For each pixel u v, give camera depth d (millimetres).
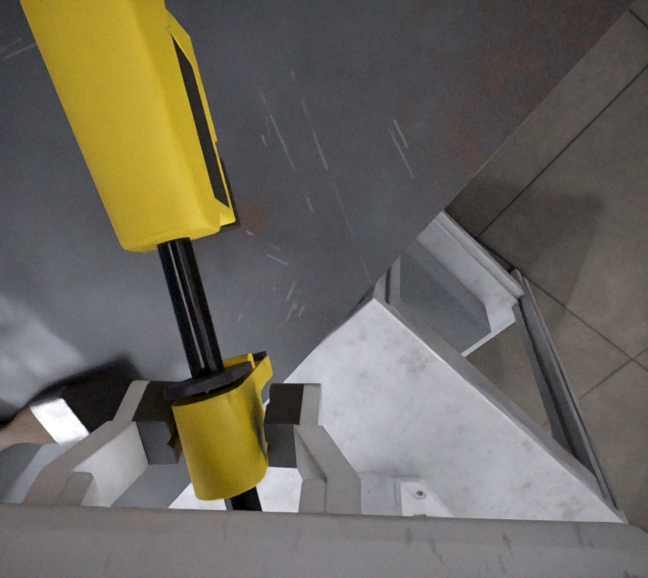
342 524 109
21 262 424
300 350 428
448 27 310
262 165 362
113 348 452
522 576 99
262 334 426
